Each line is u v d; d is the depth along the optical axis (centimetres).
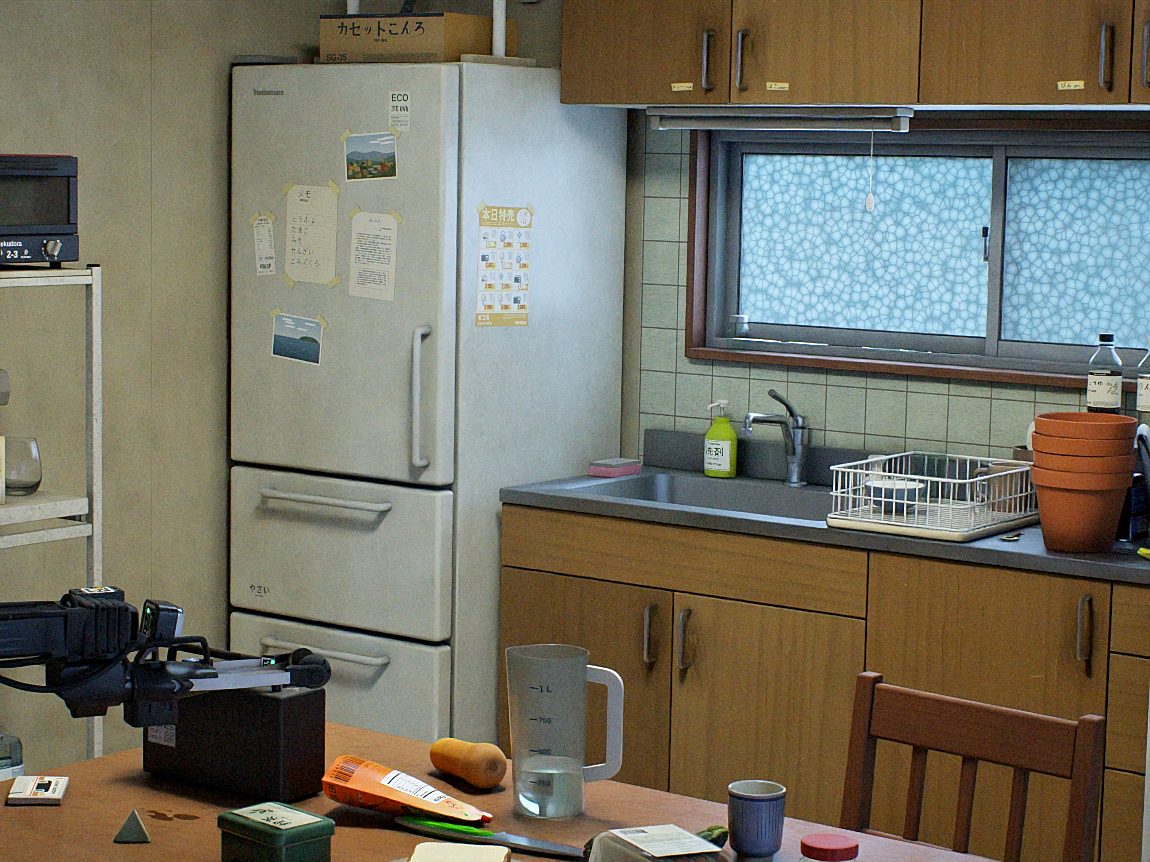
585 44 509.6
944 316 516.2
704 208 542.2
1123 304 487.6
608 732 289.7
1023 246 499.9
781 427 516.8
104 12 501.6
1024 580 437.7
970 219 510.6
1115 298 488.5
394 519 509.1
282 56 527.0
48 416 498.5
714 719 481.7
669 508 483.7
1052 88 446.0
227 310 538.1
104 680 253.1
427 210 496.8
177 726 302.6
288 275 522.0
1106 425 430.6
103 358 509.4
